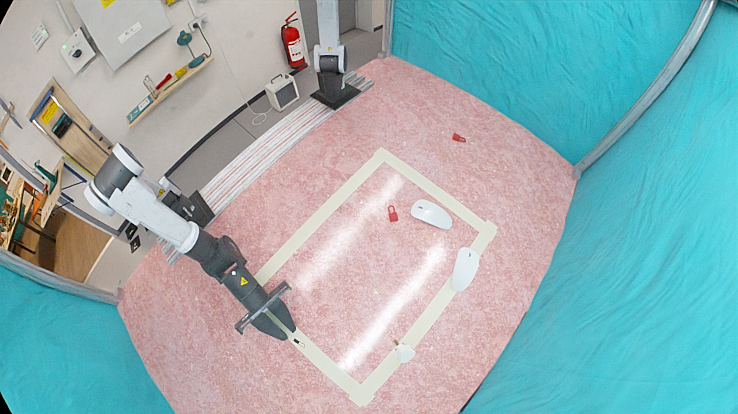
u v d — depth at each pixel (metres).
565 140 0.674
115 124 0.977
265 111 1.878
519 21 0.502
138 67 0.912
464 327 0.504
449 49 0.742
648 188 0.285
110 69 0.742
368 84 0.806
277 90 1.673
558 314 0.386
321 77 0.710
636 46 0.290
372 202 0.634
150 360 0.419
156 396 0.355
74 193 0.855
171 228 0.305
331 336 0.495
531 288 0.538
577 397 0.194
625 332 0.192
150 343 0.441
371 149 0.706
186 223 0.332
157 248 0.561
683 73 0.191
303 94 1.960
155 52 0.953
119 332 0.403
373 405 0.430
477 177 0.672
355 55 2.230
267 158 0.667
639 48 0.286
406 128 0.743
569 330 0.318
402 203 0.634
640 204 0.295
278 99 1.750
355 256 0.574
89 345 0.261
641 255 0.238
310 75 2.082
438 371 0.462
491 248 0.584
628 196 0.352
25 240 1.151
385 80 0.848
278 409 0.414
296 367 0.462
